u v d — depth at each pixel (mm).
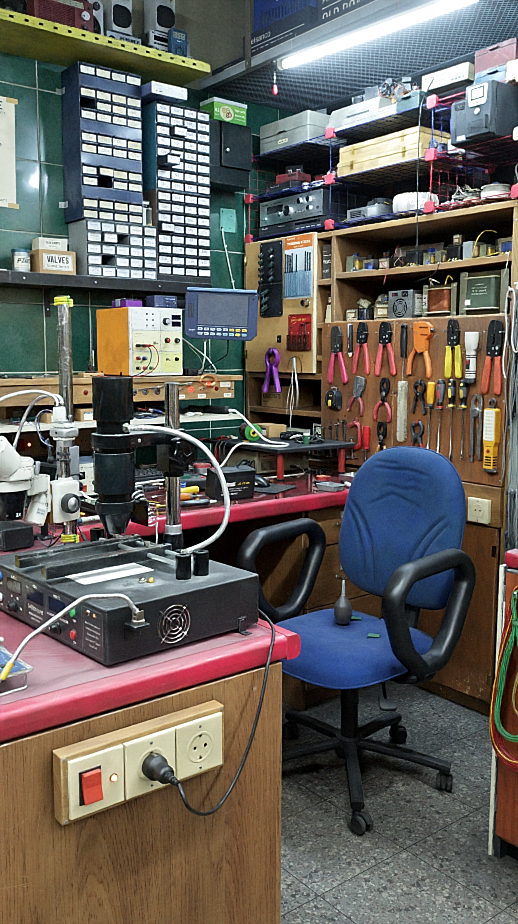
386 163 3118
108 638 1229
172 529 1555
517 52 2728
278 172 3901
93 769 1137
